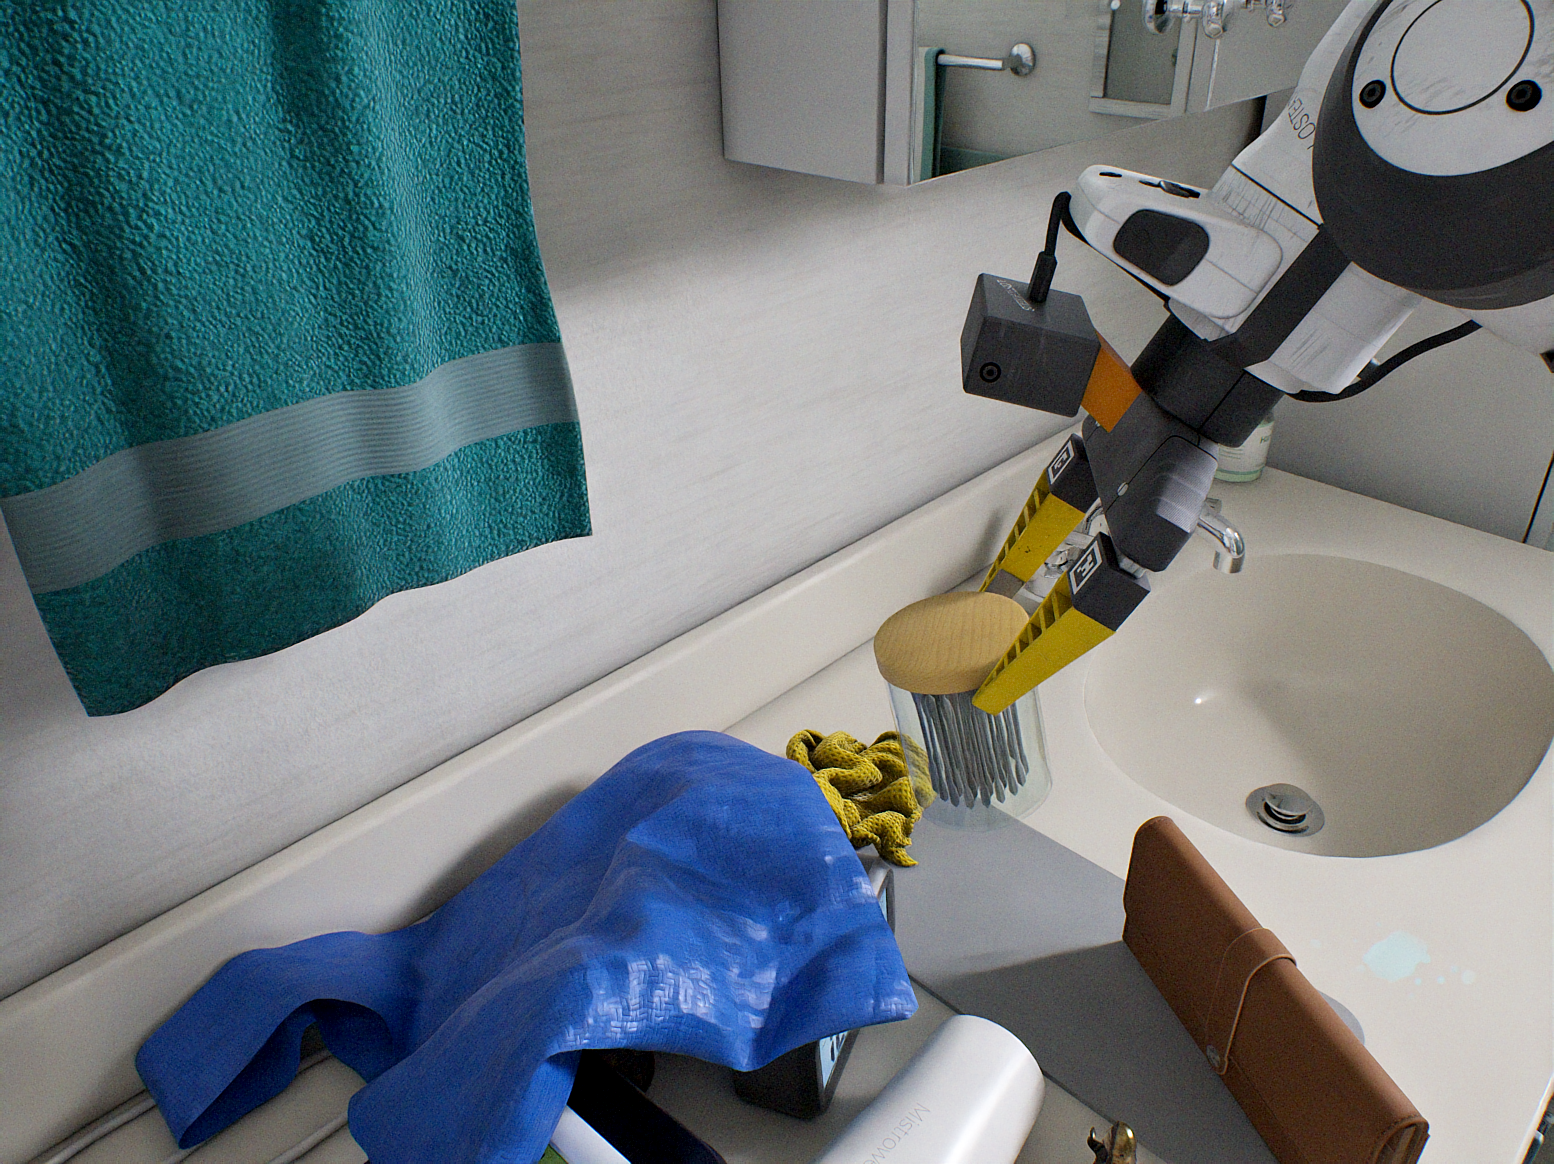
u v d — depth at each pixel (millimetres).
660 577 771
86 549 415
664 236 673
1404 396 1149
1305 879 709
